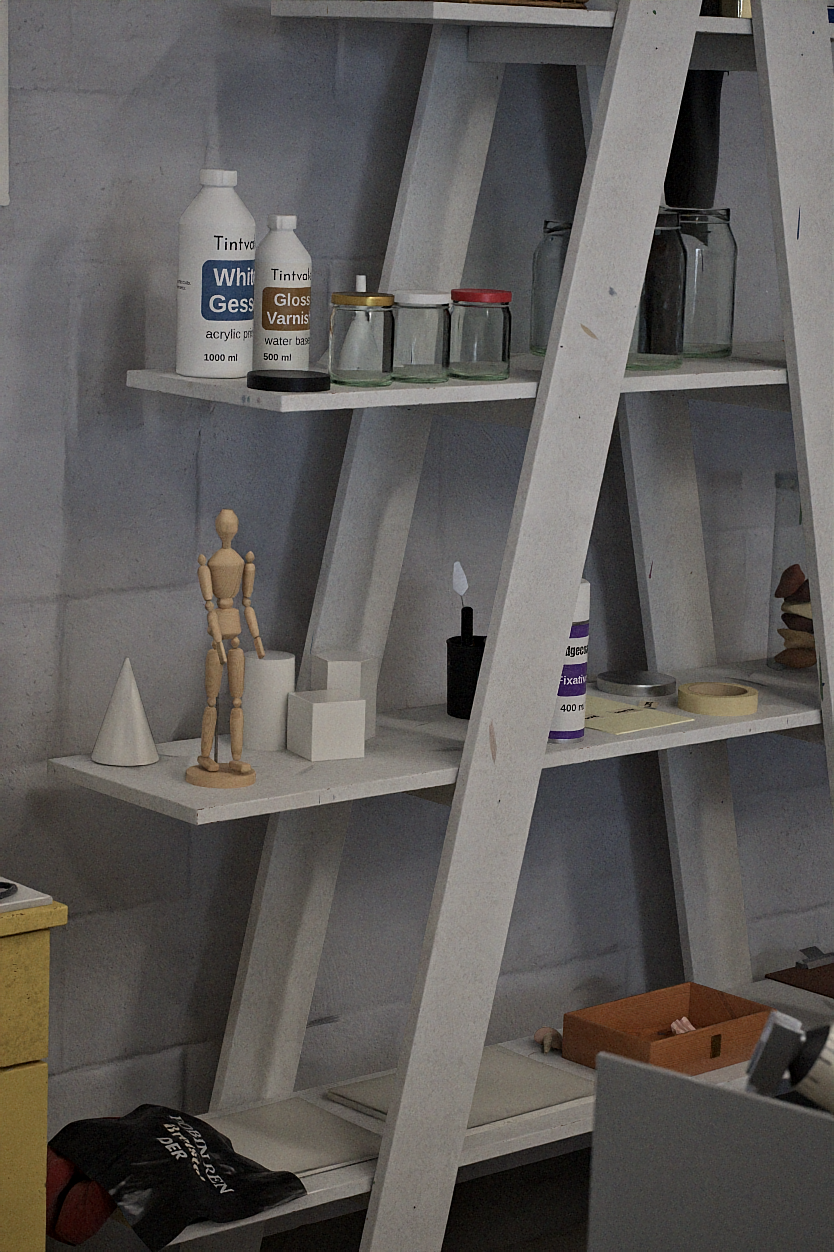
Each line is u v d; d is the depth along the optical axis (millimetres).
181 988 3953
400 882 4176
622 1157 1625
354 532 3873
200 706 3901
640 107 3638
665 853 4504
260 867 3879
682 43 3667
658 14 3633
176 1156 3541
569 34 3731
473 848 3648
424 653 4138
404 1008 4217
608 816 4420
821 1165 1546
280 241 3603
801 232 3852
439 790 3726
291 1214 4138
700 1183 1595
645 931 4502
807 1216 1555
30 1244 3224
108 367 3728
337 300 3490
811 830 4713
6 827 3734
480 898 3668
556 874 4365
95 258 3694
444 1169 3699
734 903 4451
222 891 3975
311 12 3600
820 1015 4349
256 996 3887
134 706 3596
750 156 4394
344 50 3889
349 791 3539
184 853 3922
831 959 4598
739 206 4397
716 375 3827
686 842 4364
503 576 3628
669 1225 1611
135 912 3888
